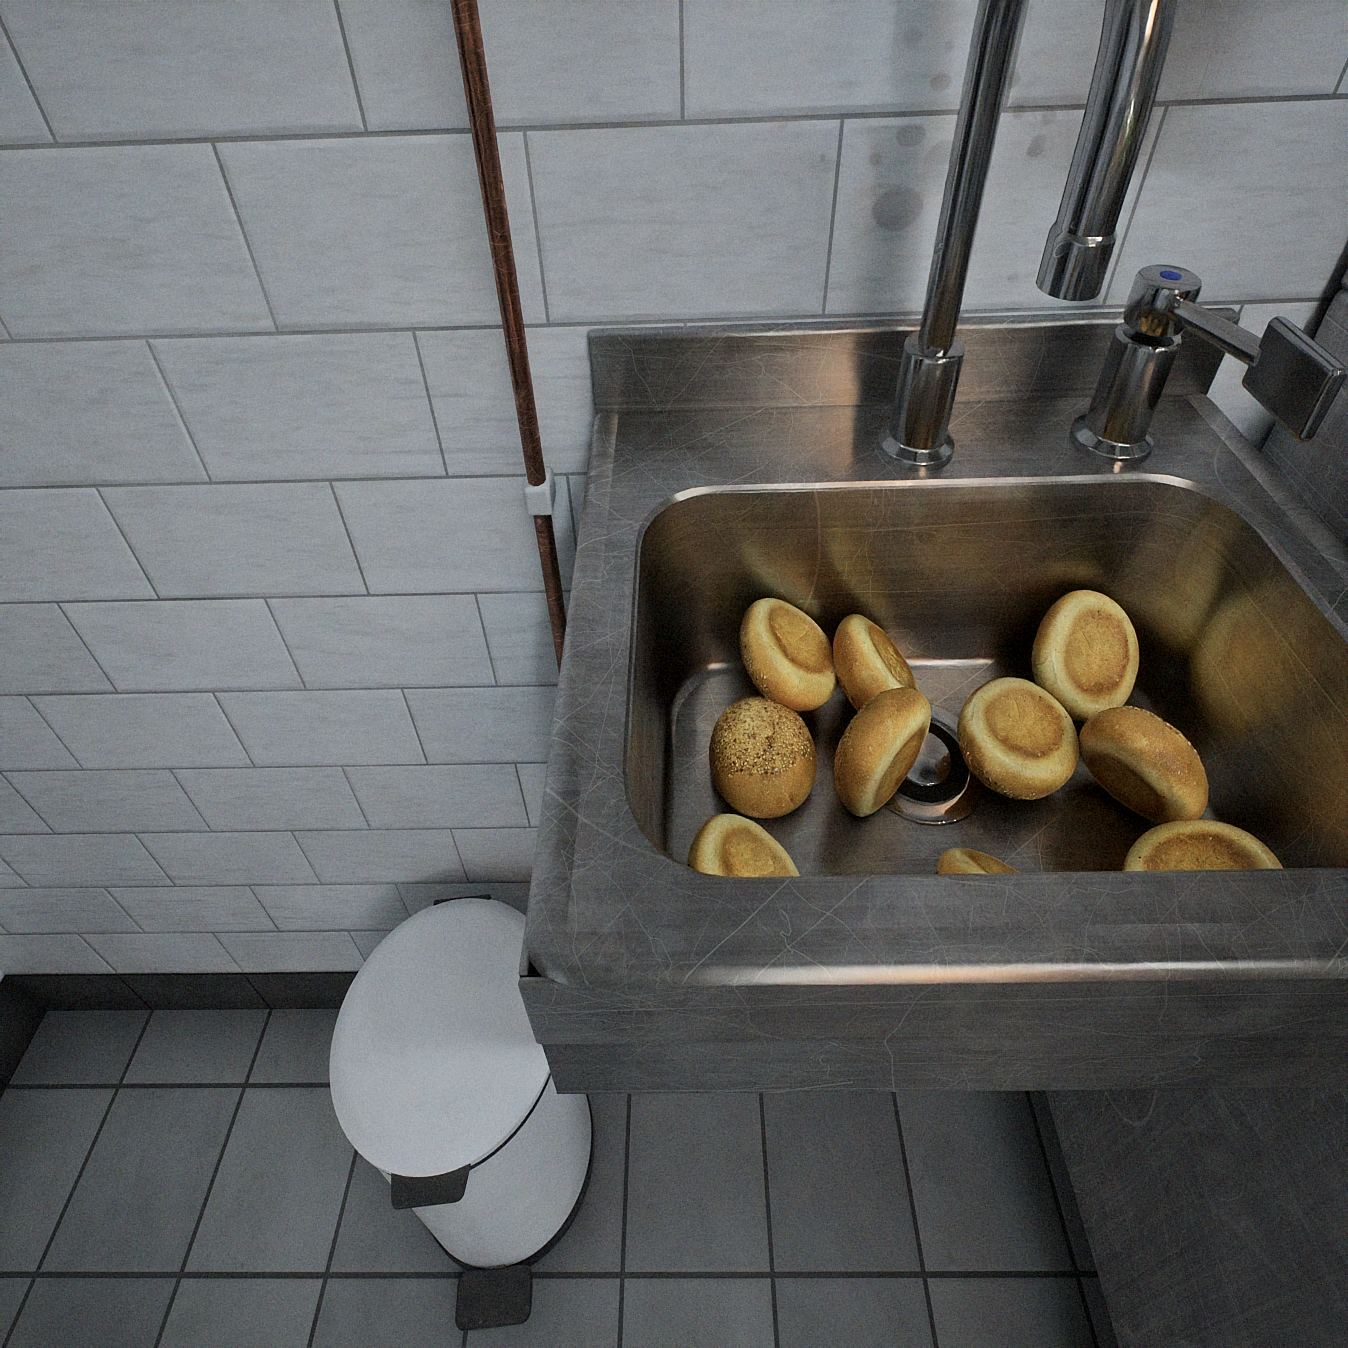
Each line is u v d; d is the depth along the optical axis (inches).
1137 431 18.25
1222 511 17.69
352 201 18.37
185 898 38.06
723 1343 34.97
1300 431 13.08
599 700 14.16
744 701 19.01
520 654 27.57
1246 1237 22.99
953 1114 40.78
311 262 19.25
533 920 11.31
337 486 23.28
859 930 11.08
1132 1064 12.58
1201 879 11.43
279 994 44.42
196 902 38.29
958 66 16.64
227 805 33.28
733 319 20.06
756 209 18.42
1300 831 15.49
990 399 20.64
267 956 41.73
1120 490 18.44
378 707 29.35
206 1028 45.02
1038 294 19.62
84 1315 36.40
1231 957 10.59
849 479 18.54
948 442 18.88
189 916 39.14
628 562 16.75
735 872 15.30
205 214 18.58
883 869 17.27
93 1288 37.07
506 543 24.55
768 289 19.58
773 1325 35.33
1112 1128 30.32
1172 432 19.42
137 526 24.24
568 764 13.14
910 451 18.63
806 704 18.71
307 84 16.92
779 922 11.22
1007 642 21.00
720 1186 38.99
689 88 16.92
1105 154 10.12
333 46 16.49
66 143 17.67
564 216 18.55
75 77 16.88
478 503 23.62
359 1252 37.67
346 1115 28.00
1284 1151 21.47
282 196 18.32
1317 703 15.23
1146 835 16.38
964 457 19.00
